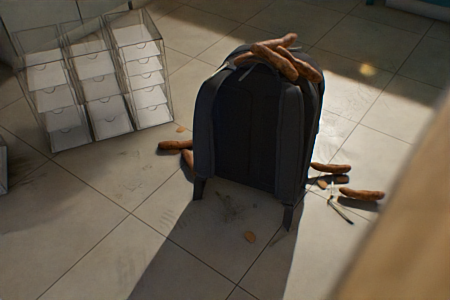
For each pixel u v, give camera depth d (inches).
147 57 51.49
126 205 49.17
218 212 48.11
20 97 65.25
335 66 69.62
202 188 48.22
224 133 45.49
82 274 42.76
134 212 48.39
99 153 55.69
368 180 51.14
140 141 57.23
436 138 5.48
